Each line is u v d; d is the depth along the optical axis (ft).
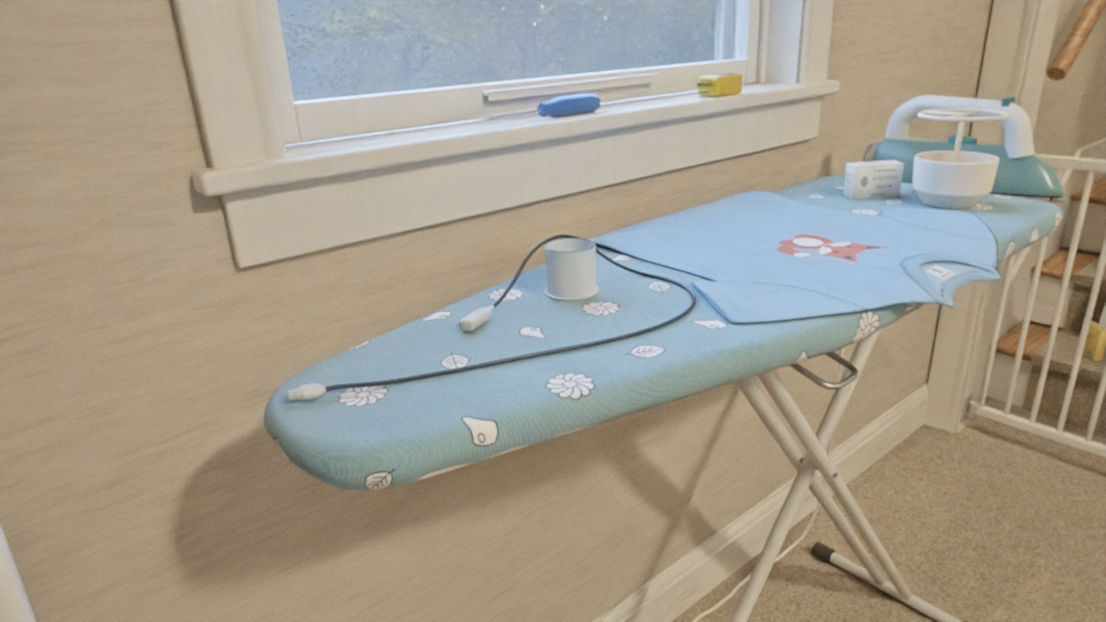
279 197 2.315
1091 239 7.437
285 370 2.528
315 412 1.664
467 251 2.901
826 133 4.413
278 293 2.439
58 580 2.224
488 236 2.949
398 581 3.119
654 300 2.246
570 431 1.741
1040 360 6.617
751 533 5.052
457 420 1.604
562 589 3.887
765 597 4.805
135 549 2.352
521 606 3.701
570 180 3.103
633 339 1.974
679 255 2.631
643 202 3.503
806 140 4.289
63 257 2.012
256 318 2.412
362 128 2.723
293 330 2.508
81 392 2.129
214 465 2.451
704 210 3.133
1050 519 5.413
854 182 3.331
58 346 2.060
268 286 2.410
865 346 3.459
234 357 2.398
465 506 3.261
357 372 1.854
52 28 1.865
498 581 3.537
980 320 6.169
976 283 6.058
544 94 3.168
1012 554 5.084
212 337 2.335
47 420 2.091
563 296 2.280
